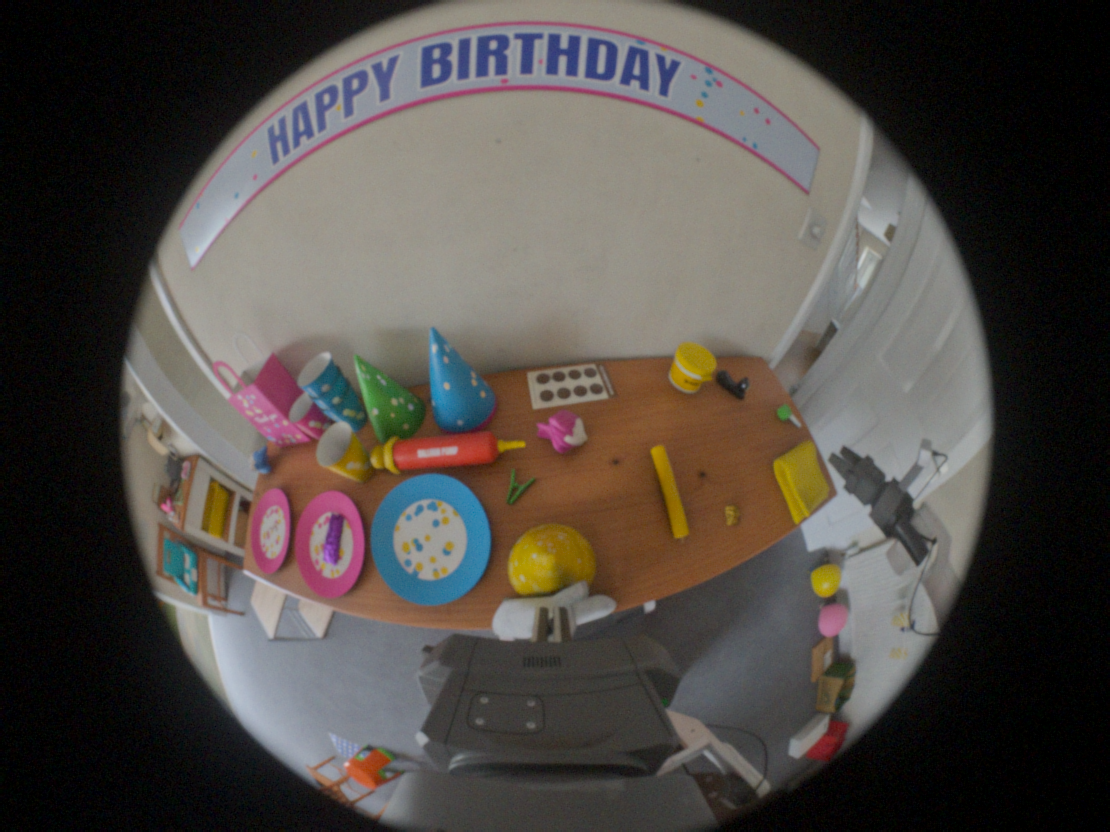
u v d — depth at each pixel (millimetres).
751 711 408
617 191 239
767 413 426
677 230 289
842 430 739
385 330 355
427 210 222
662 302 407
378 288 291
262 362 256
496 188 220
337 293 268
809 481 312
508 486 344
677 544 297
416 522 298
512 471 346
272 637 296
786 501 317
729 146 150
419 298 328
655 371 475
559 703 51
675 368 433
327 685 421
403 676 615
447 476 349
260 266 152
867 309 465
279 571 212
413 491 317
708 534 301
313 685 372
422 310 347
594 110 137
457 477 349
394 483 337
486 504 328
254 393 227
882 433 476
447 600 236
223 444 512
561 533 250
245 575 596
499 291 352
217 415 653
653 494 339
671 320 445
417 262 279
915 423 270
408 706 512
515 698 52
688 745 98
